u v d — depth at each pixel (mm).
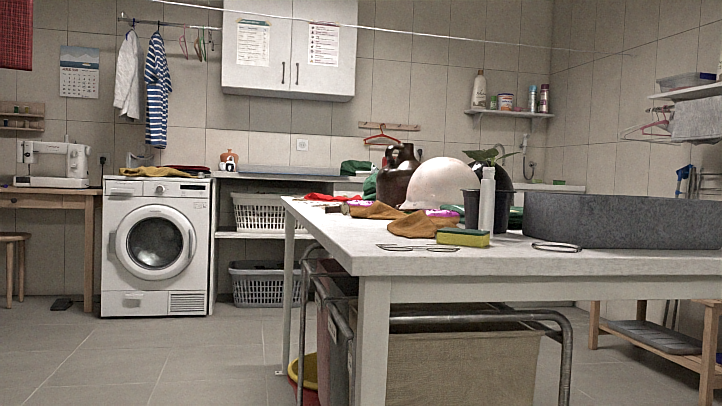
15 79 3476
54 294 3599
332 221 1213
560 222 938
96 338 2735
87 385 2151
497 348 918
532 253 805
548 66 4313
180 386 2176
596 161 3701
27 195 3107
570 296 822
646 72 3257
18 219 3526
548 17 4289
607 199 889
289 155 3894
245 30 3448
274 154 3870
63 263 3601
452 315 863
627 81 3419
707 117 2474
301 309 1657
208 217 3166
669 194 3049
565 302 3877
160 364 2410
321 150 3944
